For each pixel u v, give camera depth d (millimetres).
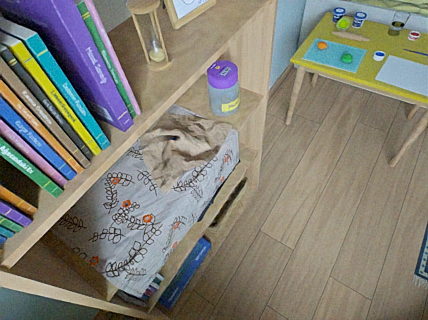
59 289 448
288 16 1637
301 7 1763
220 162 840
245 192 1480
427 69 1271
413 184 1508
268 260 1344
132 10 441
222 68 803
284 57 1909
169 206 728
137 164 819
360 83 1333
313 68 1365
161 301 1164
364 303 1207
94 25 337
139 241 681
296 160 1660
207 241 1345
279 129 1809
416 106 1676
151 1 444
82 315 1116
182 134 790
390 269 1276
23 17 345
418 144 1652
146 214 723
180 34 607
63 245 695
